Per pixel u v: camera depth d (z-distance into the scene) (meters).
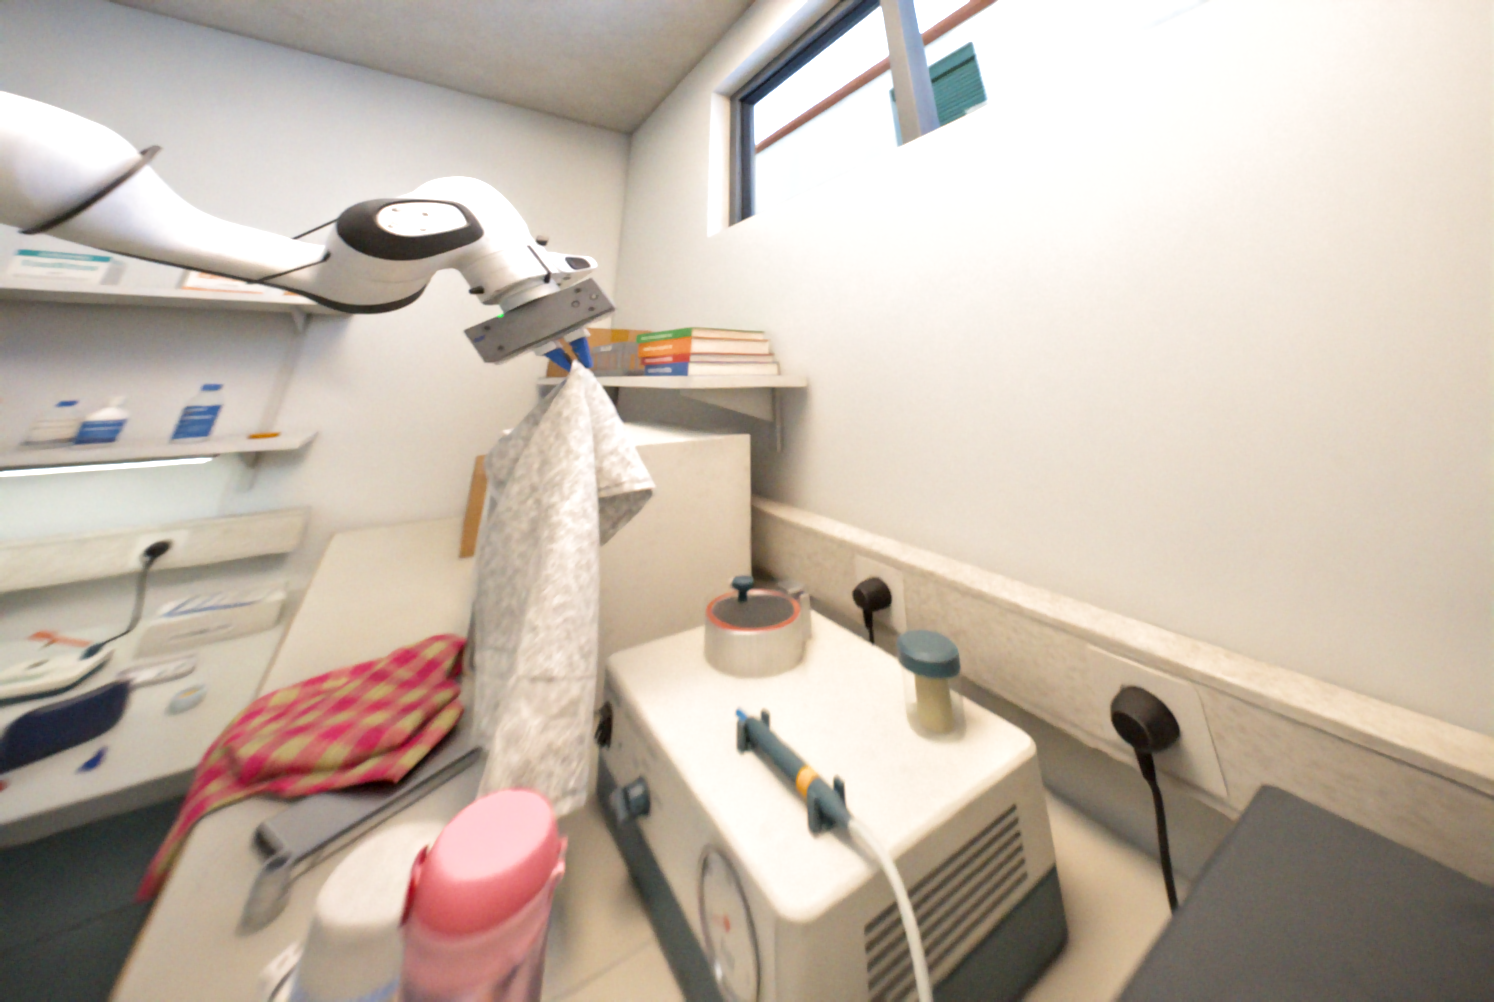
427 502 1.310
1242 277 0.409
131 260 1.174
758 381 0.758
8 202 0.323
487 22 1.405
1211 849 0.356
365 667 0.614
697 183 1.385
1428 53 0.354
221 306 1.171
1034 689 0.422
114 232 0.378
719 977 0.269
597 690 0.540
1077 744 0.431
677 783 0.338
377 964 0.256
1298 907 0.204
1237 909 0.203
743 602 0.489
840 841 0.285
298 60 1.506
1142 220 0.477
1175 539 0.408
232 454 1.153
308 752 0.457
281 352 1.259
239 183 1.330
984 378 0.573
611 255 1.834
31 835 0.545
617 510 0.493
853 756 0.348
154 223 0.401
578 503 0.423
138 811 0.606
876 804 0.309
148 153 0.385
